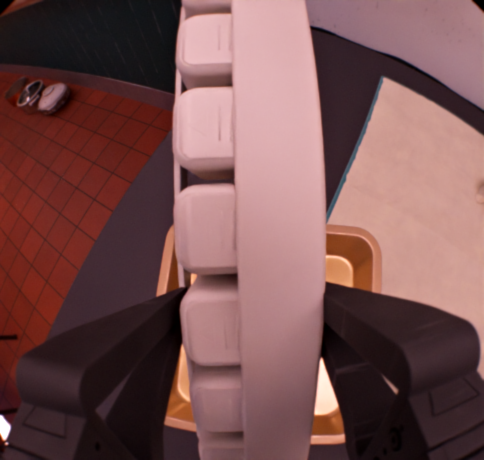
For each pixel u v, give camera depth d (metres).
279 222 0.086
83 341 0.060
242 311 0.089
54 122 1.472
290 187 0.085
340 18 0.416
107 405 0.301
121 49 1.022
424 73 0.516
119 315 0.081
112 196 1.254
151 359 0.091
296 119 0.083
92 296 0.344
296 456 0.097
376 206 0.344
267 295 0.088
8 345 1.081
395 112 0.389
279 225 0.086
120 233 0.365
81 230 1.220
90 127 1.407
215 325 0.093
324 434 0.236
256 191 0.085
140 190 0.381
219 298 0.093
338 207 0.351
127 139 1.345
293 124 0.083
